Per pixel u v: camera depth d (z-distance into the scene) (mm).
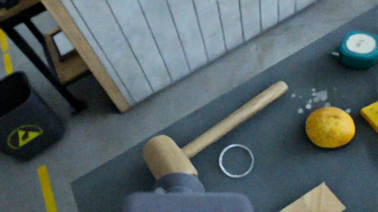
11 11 1359
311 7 1967
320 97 600
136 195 81
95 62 1524
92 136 1806
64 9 1283
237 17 1761
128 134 1758
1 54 2426
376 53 586
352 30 669
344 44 612
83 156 1746
